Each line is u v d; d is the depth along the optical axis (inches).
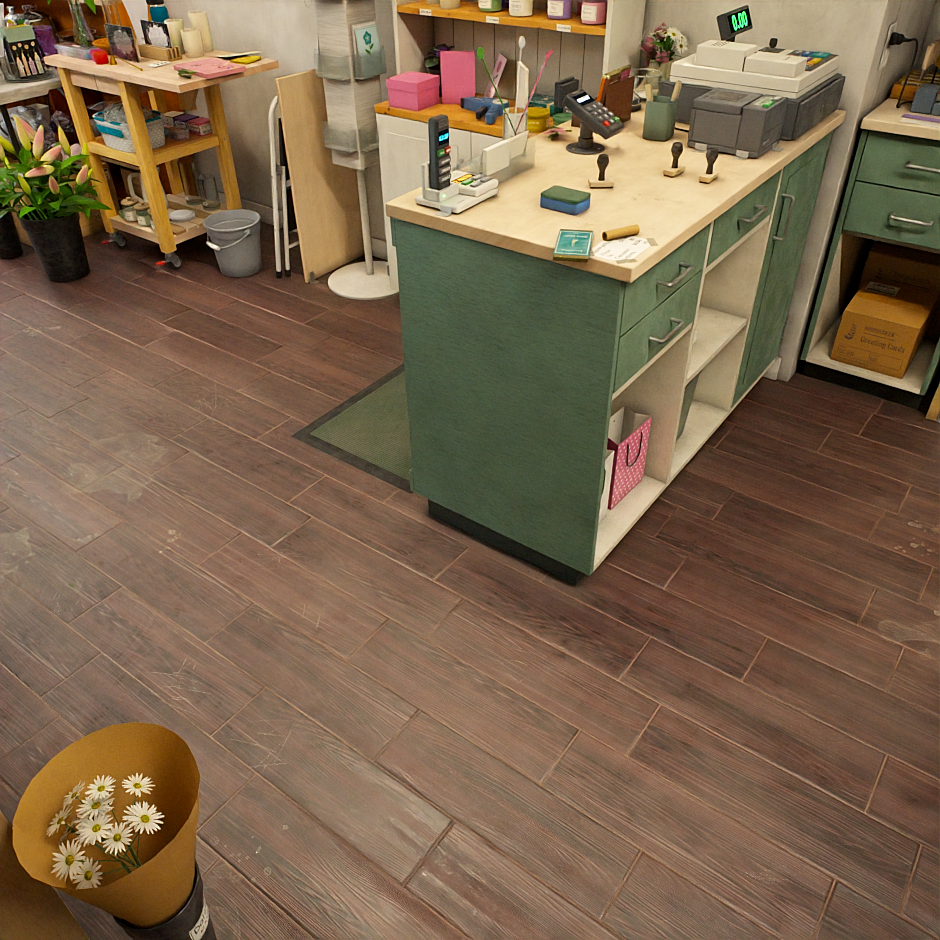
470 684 75.40
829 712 72.44
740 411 109.99
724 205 71.78
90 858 49.83
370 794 66.91
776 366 114.72
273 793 67.11
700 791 66.69
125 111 131.51
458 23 116.72
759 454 102.40
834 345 111.13
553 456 75.89
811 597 83.28
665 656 77.62
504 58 112.60
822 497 95.66
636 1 98.67
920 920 58.58
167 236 144.22
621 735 70.92
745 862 62.05
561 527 80.23
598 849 63.01
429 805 66.08
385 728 71.82
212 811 65.95
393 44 126.36
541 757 69.35
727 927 58.40
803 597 83.30
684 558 88.02
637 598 83.52
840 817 64.76
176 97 161.38
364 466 101.43
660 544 89.77
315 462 102.46
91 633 80.92
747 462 101.14
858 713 72.31
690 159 80.37
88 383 118.15
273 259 151.80
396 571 87.10
